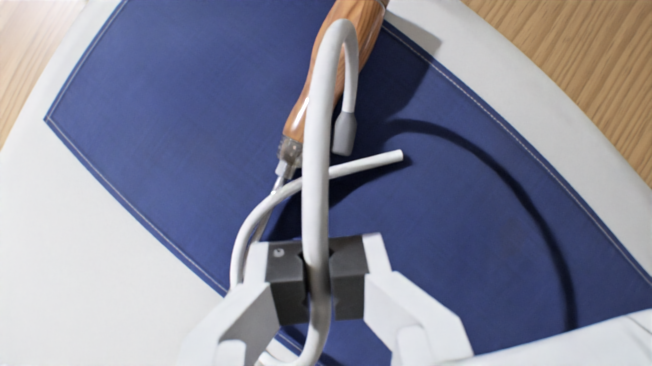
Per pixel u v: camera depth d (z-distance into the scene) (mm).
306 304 88
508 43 201
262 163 210
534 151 199
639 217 198
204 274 215
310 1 205
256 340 80
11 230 229
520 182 201
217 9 209
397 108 204
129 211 217
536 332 202
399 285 77
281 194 192
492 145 201
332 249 90
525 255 202
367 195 207
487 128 201
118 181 217
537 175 200
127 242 221
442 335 63
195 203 214
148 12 212
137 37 213
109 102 216
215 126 211
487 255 203
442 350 60
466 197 203
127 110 215
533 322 202
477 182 203
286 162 191
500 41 202
